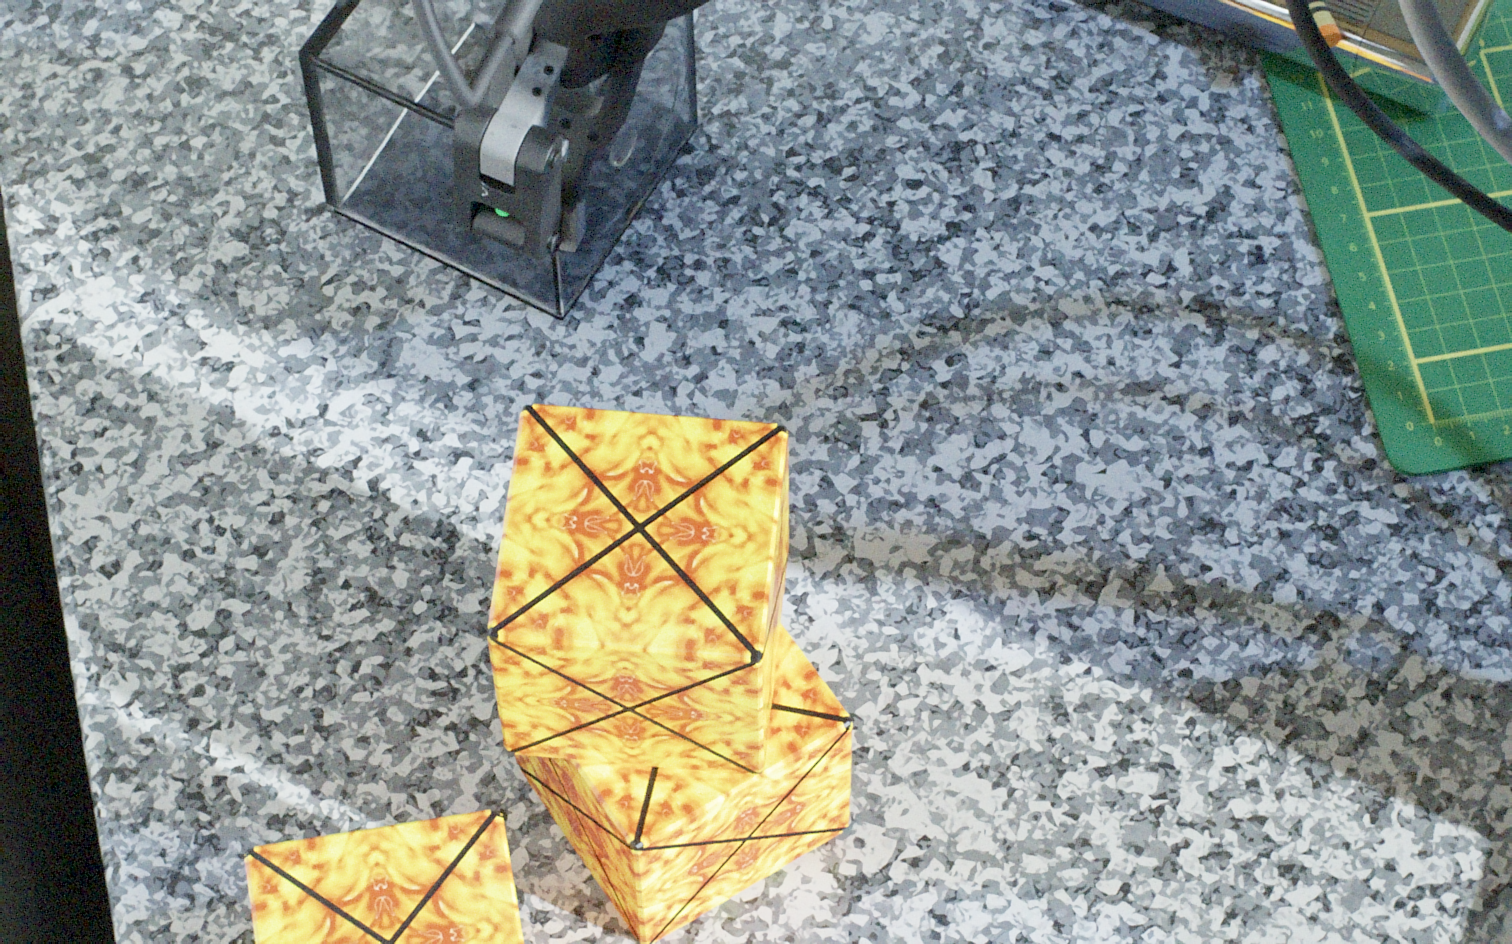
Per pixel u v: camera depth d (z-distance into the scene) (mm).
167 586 1033
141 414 1060
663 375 1064
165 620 1028
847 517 1041
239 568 1035
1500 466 1047
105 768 1006
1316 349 1066
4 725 1281
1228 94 1110
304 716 1013
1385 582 1029
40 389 1064
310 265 1084
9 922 1171
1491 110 801
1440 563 1032
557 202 965
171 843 995
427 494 1046
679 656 882
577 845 986
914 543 1037
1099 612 1026
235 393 1063
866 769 1004
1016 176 1096
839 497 1044
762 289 1078
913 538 1038
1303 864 988
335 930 913
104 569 1036
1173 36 1120
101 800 1001
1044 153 1100
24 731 1345
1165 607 1026
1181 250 1083
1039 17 1124
